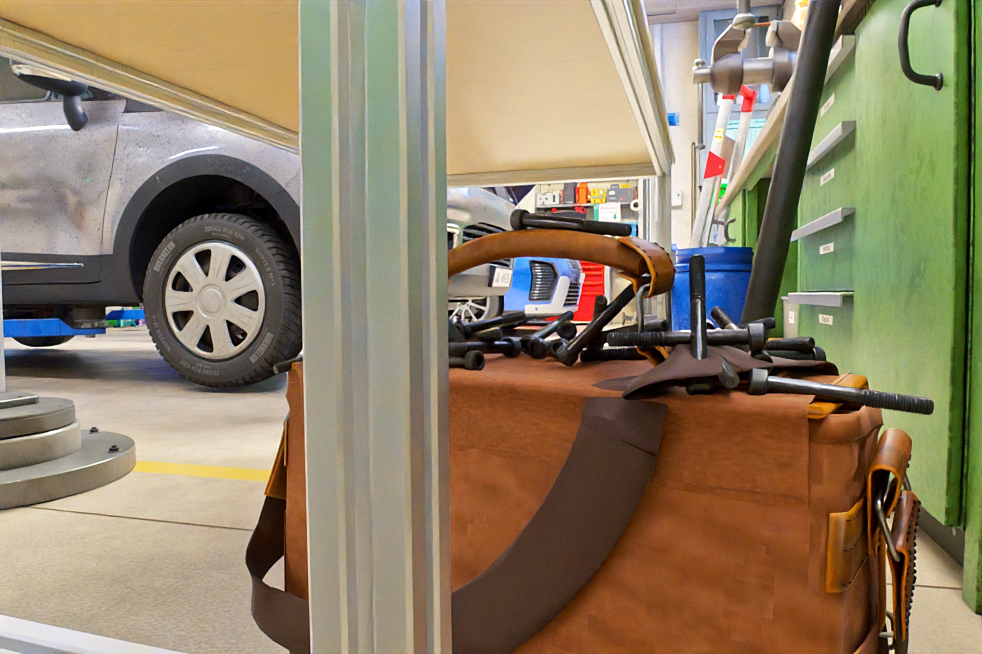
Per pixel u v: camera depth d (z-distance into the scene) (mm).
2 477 1165
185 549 963
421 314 205
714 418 318
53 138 2628
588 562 351
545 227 407
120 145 2560
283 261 2422
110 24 845
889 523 1046
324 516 206
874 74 1063
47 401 1413
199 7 802
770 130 1992
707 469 323
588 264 7557
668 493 336
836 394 302
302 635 489
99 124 2582
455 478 416
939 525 946
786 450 301
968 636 693
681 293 2484
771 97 7240
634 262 369
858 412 313
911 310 904
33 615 755
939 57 802
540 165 1836
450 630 230
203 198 2728
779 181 1155
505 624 382
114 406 2229
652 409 332
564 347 410
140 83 1037
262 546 528
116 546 972
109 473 1302
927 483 841
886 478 315
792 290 2981
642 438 332
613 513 342
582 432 352
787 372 351
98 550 956
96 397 2431
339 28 200
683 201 7802
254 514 1121
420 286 204
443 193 222
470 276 2733
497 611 385
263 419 1989
